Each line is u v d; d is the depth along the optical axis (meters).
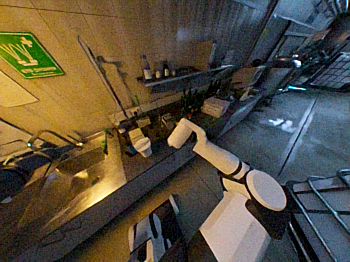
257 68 1.373
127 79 0.767
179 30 0.771
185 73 0.925
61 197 0.673
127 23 0.577
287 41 2.392
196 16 0.782
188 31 0.818
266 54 2.114
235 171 0.231
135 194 0.906
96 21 0.506
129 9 0.548
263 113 2.441
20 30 0.406
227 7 0.894
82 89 0.642
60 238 0.570
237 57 1.508
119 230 0.946
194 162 1.480
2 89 0.463
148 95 0.974
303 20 2.169
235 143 1.722
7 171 0.184
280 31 1.832
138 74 0.793
